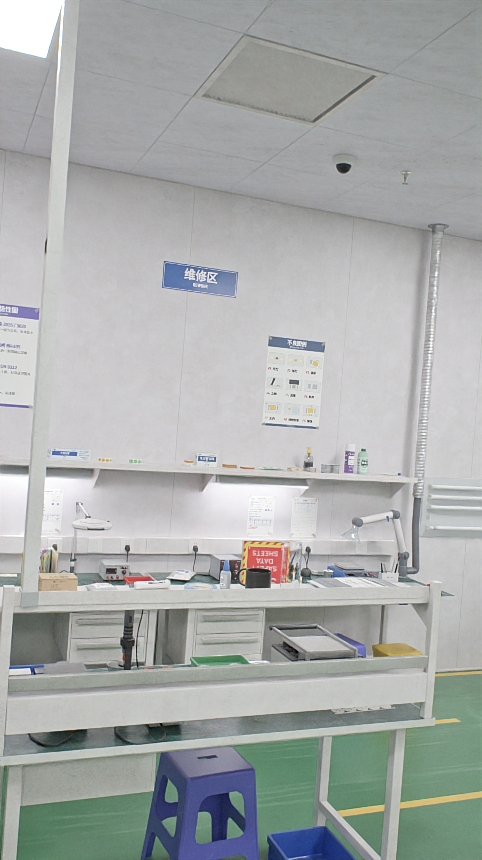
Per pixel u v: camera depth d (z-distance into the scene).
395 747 2.720
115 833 3.175
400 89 3.267
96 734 2.352
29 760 2.182
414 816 3.499
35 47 3.131
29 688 2.182
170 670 2.335
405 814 3.512
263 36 2.905
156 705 2.318
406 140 3.832
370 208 5.052
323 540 5.245
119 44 3.053
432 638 2.679
